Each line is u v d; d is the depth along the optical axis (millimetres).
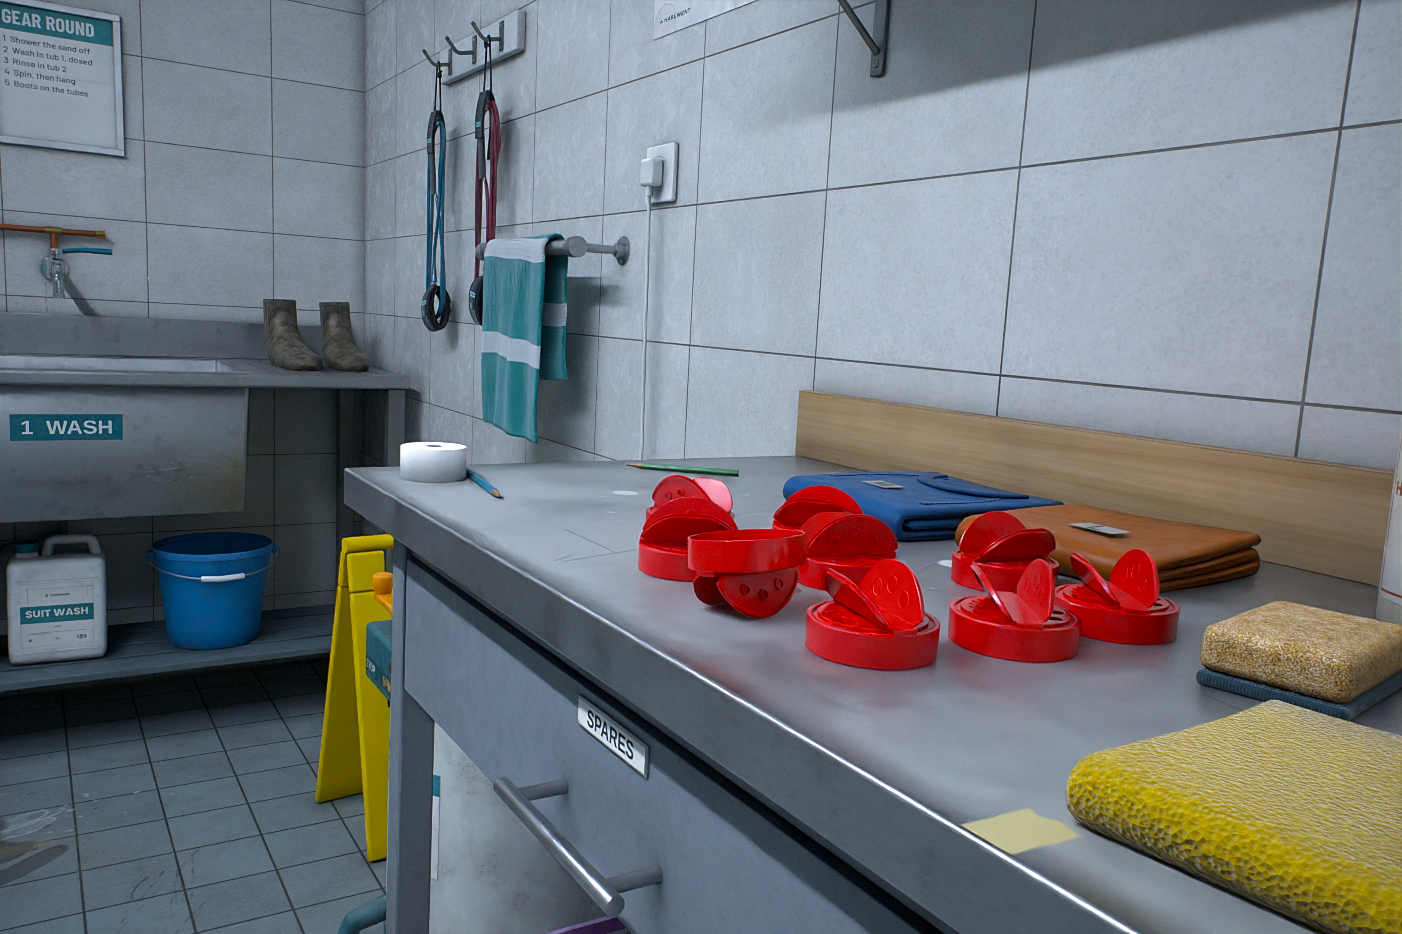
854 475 987
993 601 593
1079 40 997
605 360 1824
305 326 3016
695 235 1569
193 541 2753
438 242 2537
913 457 1163
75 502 2347
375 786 2061
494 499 927
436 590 961
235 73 2856
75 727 2617
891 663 523
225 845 2094
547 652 774
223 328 2910
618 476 1094
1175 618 598
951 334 1141
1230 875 326
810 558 681
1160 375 934
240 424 2487
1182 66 911
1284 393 844
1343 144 804
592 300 1860
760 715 462
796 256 1366
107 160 2737
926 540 844
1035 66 1040
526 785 795
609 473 1111
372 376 2586
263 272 2956
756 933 544
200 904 1893
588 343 1878
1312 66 822
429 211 2438
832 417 1278
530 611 672
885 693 492
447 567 804
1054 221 1024
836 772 418
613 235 1787
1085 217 995
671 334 1635
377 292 2984
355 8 2984
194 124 2823
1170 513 905
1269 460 833
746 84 1449
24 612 2421
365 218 3063
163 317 2848
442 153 2337
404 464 1001
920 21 1169
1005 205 1075
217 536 2785
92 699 2795
